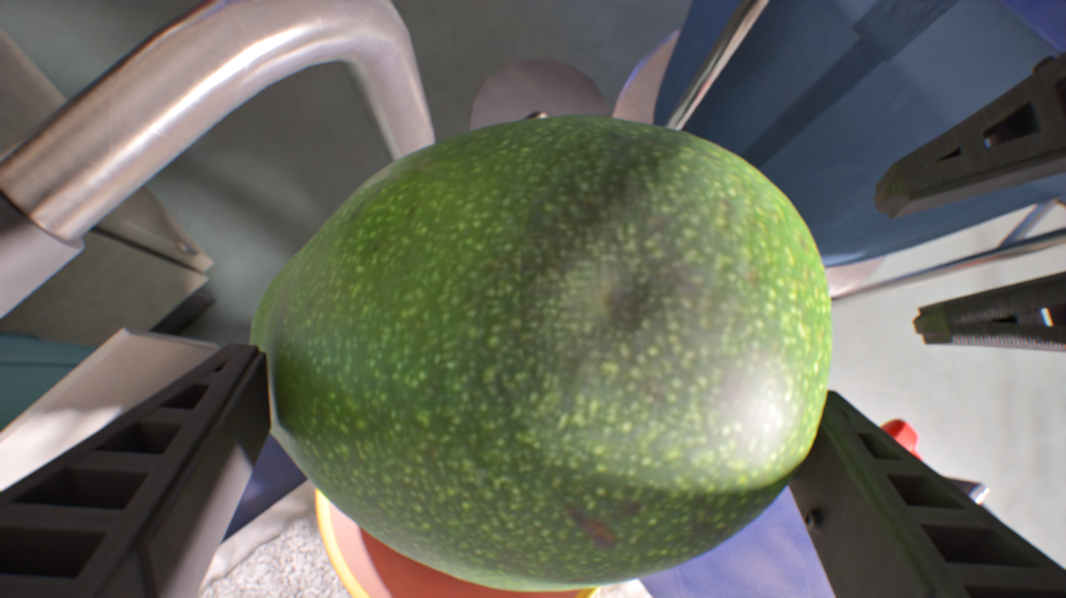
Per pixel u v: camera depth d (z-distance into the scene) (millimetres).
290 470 309
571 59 1177
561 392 72
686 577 311
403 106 280
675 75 775
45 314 782
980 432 1136
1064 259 1175
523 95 425
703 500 76
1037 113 89
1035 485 1130
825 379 84
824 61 491
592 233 75
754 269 76
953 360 1147
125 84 181
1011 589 74
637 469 73
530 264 75
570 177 79
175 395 89
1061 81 90
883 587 81
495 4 1182
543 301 74
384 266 83
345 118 1149
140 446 85
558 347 73
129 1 1155
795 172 610
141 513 71
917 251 1165
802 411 78
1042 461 1135
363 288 84
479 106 423
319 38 203
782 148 600
